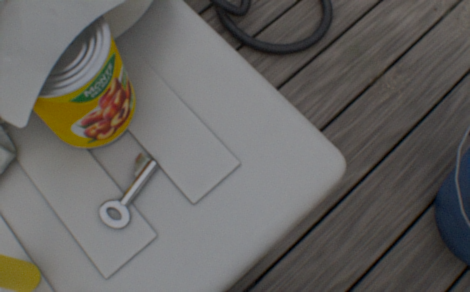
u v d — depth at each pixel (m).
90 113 0.350
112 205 0.381
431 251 0.898
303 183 0.391
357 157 0.978
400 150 0.981
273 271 0.895
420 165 0.967
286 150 0.403
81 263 0.371
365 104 1.024
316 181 0.393
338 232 0.920
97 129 0.376
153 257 0.371
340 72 1.056
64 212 0.384
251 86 0.427
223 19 1.095
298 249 0.910
